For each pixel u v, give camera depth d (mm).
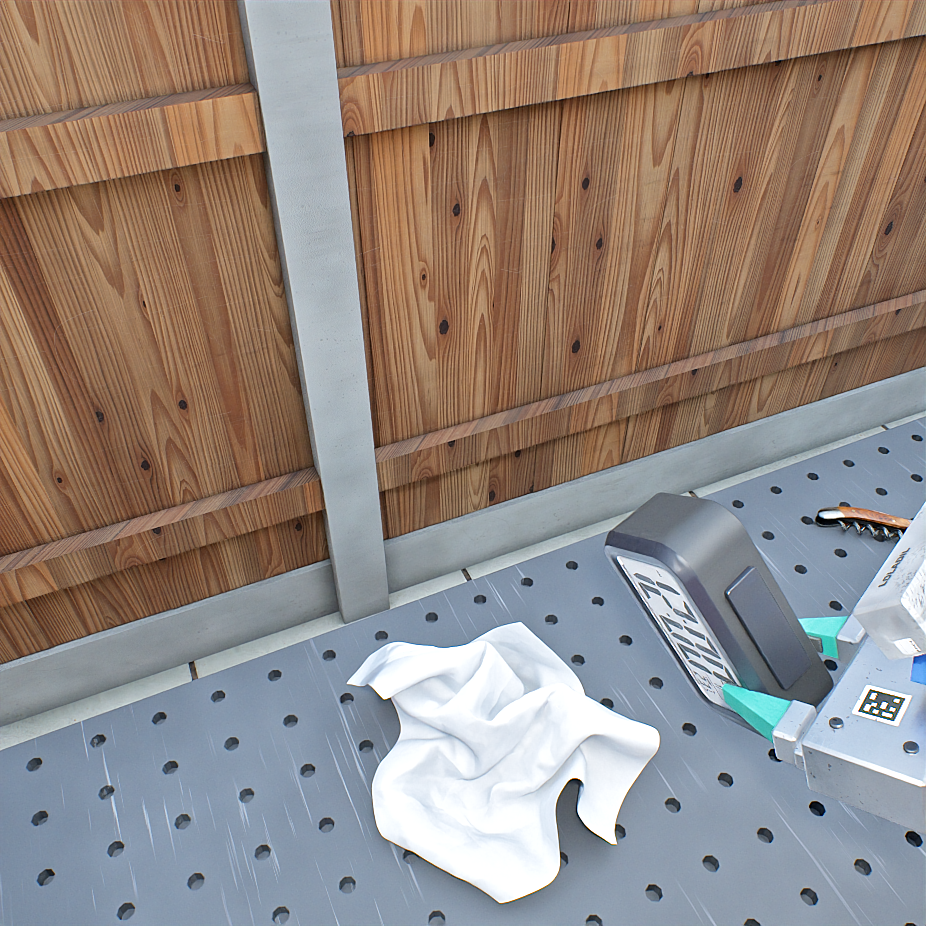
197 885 658
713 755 719
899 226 1787
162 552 1483
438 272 1393
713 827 675
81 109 1028
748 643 426
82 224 1119
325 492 1536
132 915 642
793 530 902
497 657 711
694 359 1775
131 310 1221
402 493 1691
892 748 368
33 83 996
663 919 627
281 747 727
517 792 675
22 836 674
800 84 1449
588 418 1714
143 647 1655
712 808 687
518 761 689
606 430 1825
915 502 931
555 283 1507
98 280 1175
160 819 683
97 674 1651
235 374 1360
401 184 1267
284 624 1782
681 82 1352
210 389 1358
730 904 634
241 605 1692
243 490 1505
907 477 959
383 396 1512
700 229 1566
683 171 1465
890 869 651
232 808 689
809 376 1999
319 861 658
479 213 1354
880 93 1534
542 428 1677
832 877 647
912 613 320
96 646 1602
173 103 1040
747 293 1729
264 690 767
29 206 1079
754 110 1443
